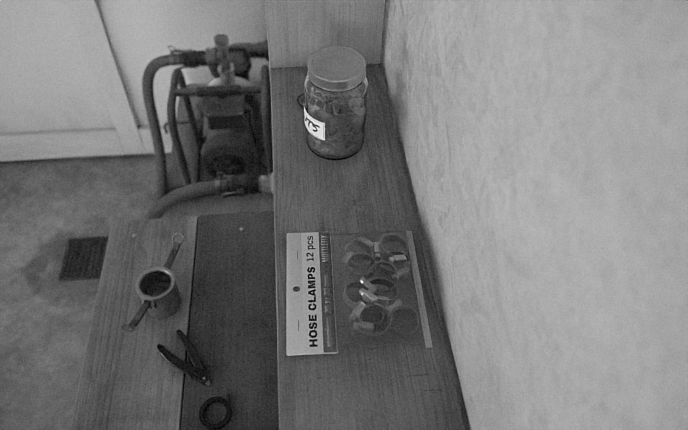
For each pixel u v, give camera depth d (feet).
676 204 0.749
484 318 1.570
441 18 1.827
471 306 1.682
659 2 0.756
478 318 1.623
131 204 7.698
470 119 1.589
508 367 1.409
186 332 3.382
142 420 3.046
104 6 6.524
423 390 1.833
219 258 3.725
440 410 1.793
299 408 1.789
